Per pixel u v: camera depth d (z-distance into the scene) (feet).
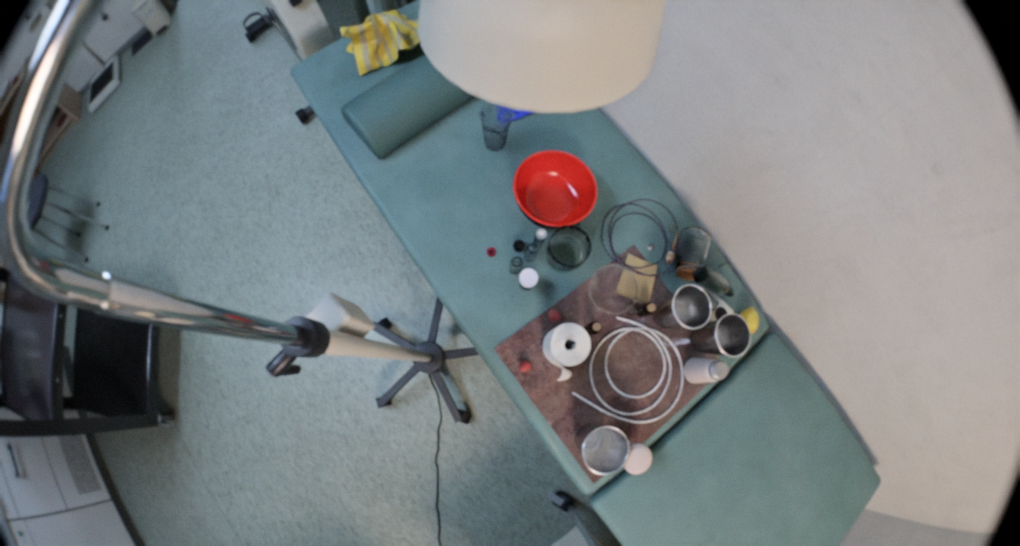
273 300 4.539
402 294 4.601
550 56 0.640
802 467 2.140
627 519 2.221
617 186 2.745
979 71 0.417
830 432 2.188
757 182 2.127
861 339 1.906
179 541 3.783
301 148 4.982
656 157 2.888
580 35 0.599
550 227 2.463
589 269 2.610
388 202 2.671
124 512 3.713
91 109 5.085
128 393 3.591
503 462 4.244
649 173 2.778
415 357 3.121
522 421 4.344
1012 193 0.501
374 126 2.508
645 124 2.745
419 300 4.593
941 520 1.323
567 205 2.674
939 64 0.644
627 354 2.490
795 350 2.624
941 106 0.756
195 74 5.324
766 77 1.597
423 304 4.584
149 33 5.684
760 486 2.154
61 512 2.387
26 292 2.254
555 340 2.224
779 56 1.439
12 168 0.170
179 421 4.159
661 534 2.148
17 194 0.195
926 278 1.249
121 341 3.720
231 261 4.626
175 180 4.866
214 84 5.256
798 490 2.083
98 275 0.418
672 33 1.939
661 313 2.367
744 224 2.457
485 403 4.375
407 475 4.180
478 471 4.215
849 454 2.088
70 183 4.869
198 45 5.496
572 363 2.199
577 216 2.599
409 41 2.948
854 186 1.479
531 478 4.213
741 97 1.835
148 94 5.263
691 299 2.323
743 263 2.699
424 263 2.589
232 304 4.510
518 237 2.642
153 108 5.181
